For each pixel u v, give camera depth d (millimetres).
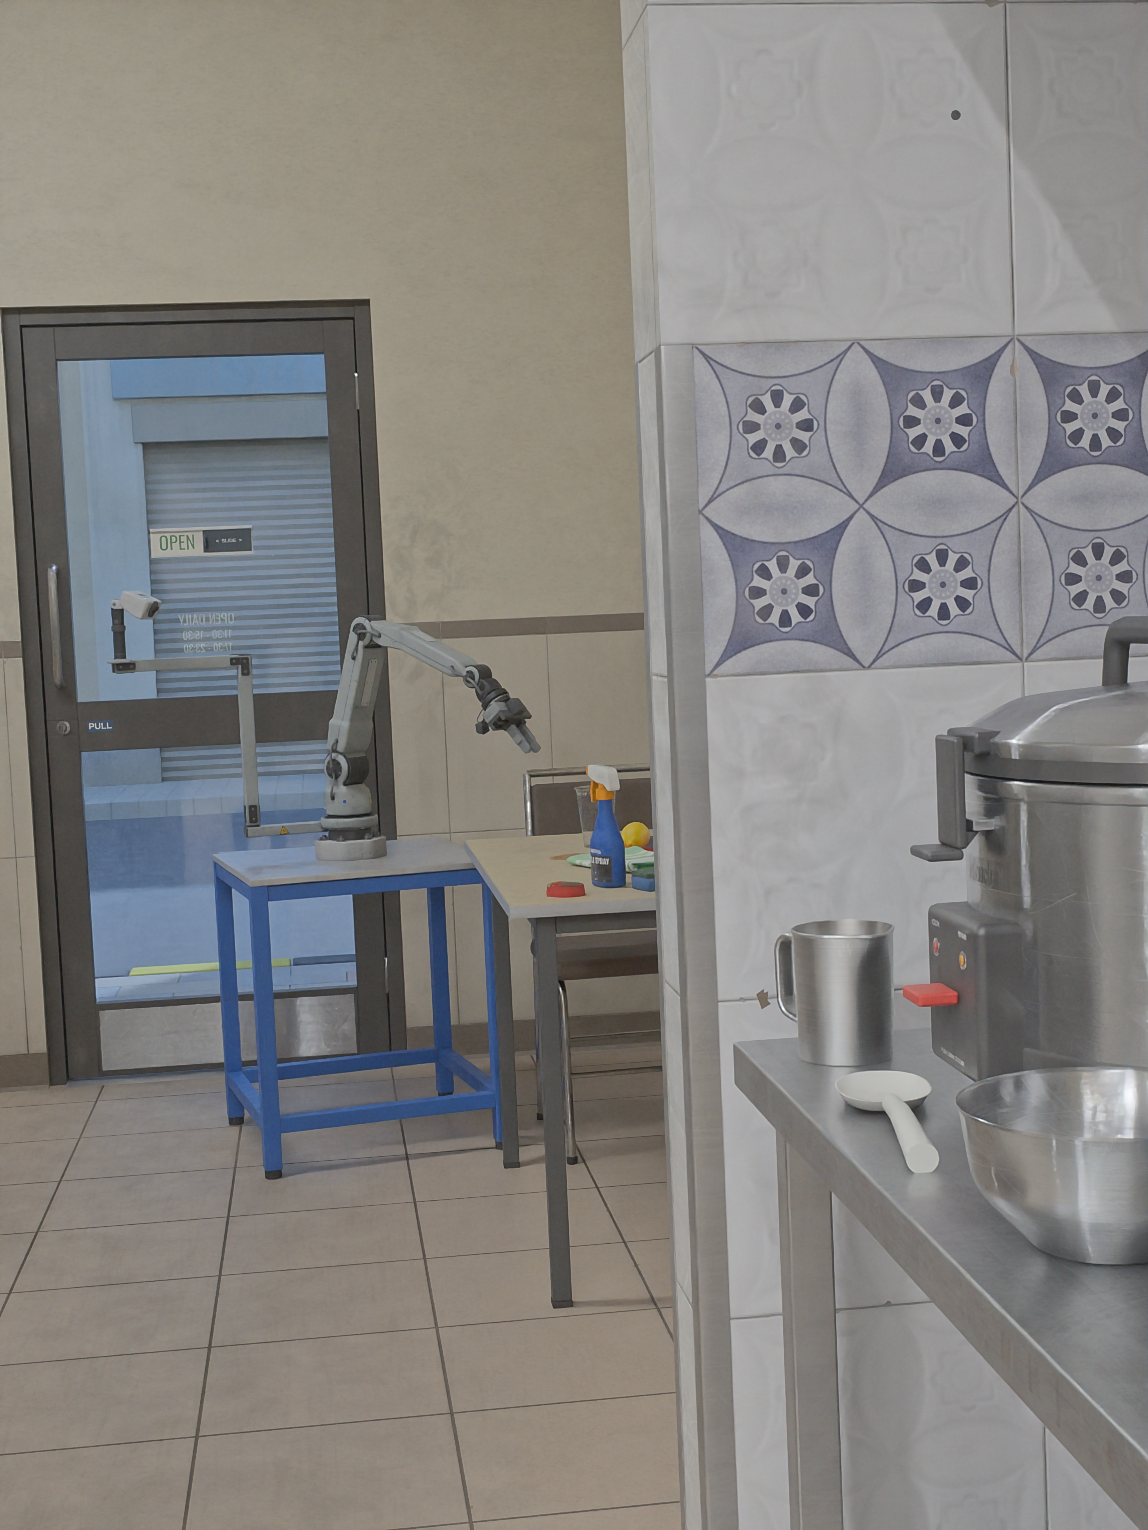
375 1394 3366
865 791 1903
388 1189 4568
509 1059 4681
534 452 5784
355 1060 5297
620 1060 5766
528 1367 3457
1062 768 1419
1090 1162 1135
